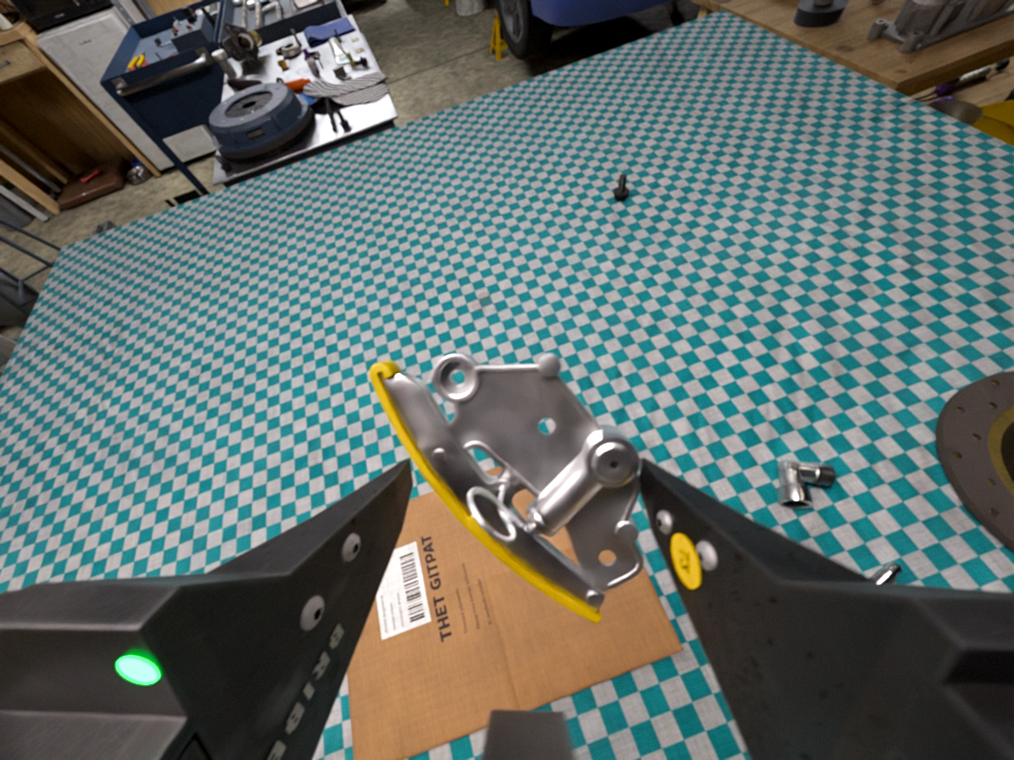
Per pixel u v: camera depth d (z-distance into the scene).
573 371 0.472
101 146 3.077
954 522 0.334
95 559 0.454
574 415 0.119
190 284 0.695
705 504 0.090
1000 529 0.315
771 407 0.410
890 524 0.341
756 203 0.560
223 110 0.965
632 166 0.651
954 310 0.429
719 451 0.396
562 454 0.121
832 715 0.056
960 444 0.351
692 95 0.726
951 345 0.410
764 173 0.589
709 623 0.085
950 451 0.349
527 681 0.325
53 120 2.871
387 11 3.992
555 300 0.533
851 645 0.052
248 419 0.520
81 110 2.879
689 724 0.299
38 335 0.695
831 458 0.375
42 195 2.844
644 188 0.618
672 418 0.422
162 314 0.665
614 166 0.659
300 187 0.799
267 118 0.915
